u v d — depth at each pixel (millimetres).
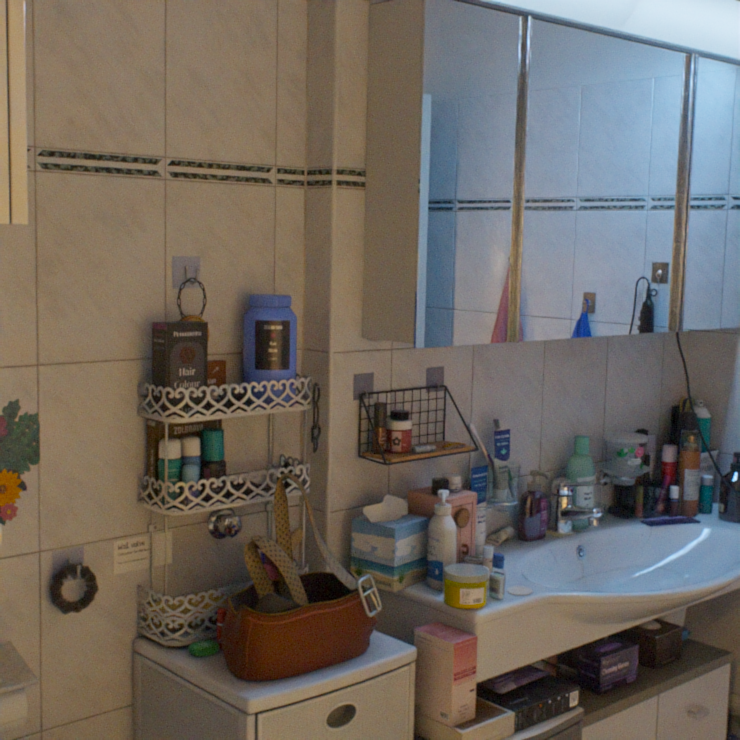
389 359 2354
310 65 2235
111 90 1961
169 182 2057
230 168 2143
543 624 2244
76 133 1925
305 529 2340
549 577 2545
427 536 2289
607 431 2902
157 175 2039
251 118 2164
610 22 2452
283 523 2061
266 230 2215
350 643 1998
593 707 2385
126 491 2063
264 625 1892
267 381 2129
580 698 2430
